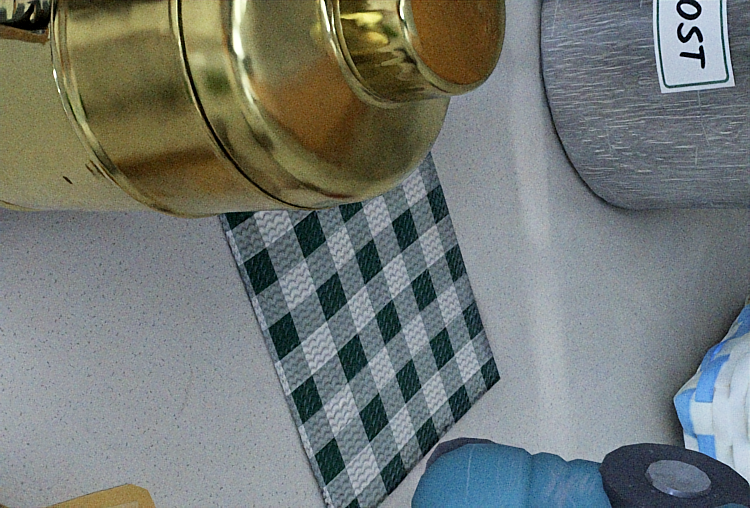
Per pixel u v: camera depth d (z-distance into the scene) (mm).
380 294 748
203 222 666
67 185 485
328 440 717
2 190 509
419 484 155
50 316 603
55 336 605
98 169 468
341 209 729
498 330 824
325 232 720
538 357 851
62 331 607
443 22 422
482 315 814
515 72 844
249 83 417
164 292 648
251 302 686
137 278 637
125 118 445
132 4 433
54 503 601
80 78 450
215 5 416
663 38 810
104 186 476
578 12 844
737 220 1030
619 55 828
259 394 688
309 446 708
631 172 861
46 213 603
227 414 673
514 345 835
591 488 151
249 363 684
